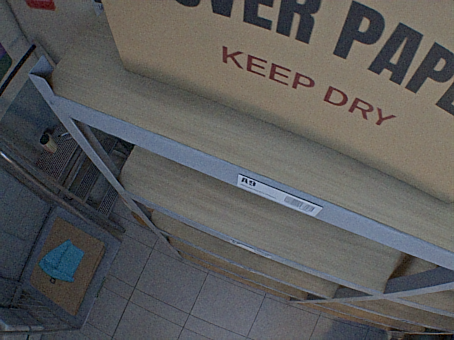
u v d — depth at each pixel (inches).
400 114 11.43
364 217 14.76
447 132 10.71
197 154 16.09
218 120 16.54
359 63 10.37
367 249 30.64
